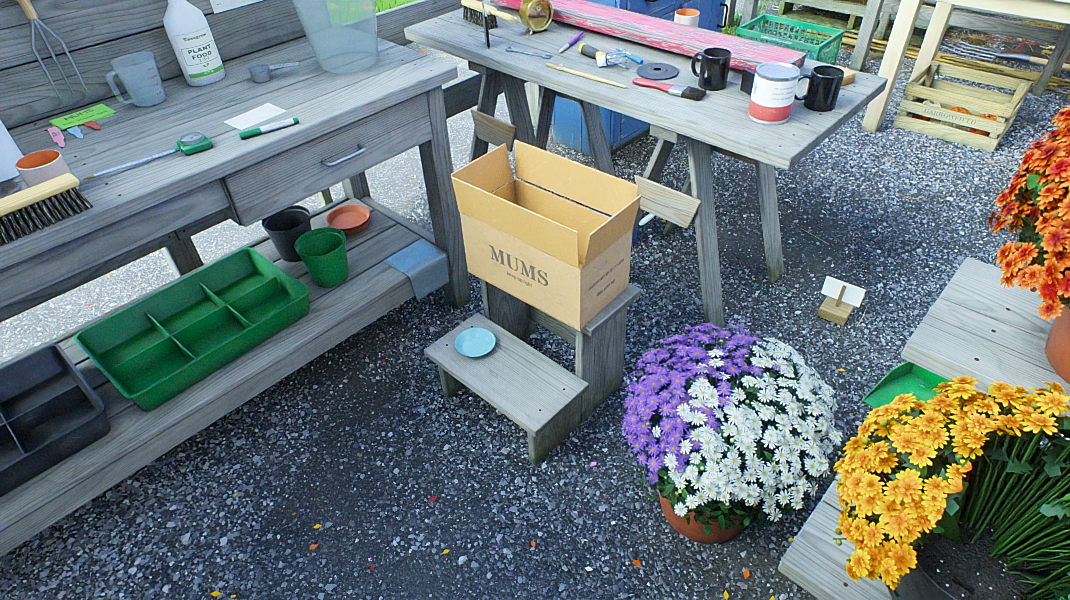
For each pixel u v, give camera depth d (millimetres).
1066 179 757
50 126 1582
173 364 1791
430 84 1754
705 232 1977
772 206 2246
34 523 1501
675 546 1627
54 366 1769
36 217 1228
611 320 1768
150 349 1769
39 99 1588
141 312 1883
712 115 1738
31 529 1502
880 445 793
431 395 2020
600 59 1990
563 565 1599
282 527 1703
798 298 2307
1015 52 3896
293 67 1822
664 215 2009
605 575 1573
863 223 2644
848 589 974
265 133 1518
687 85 1889
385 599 1551
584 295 1581
